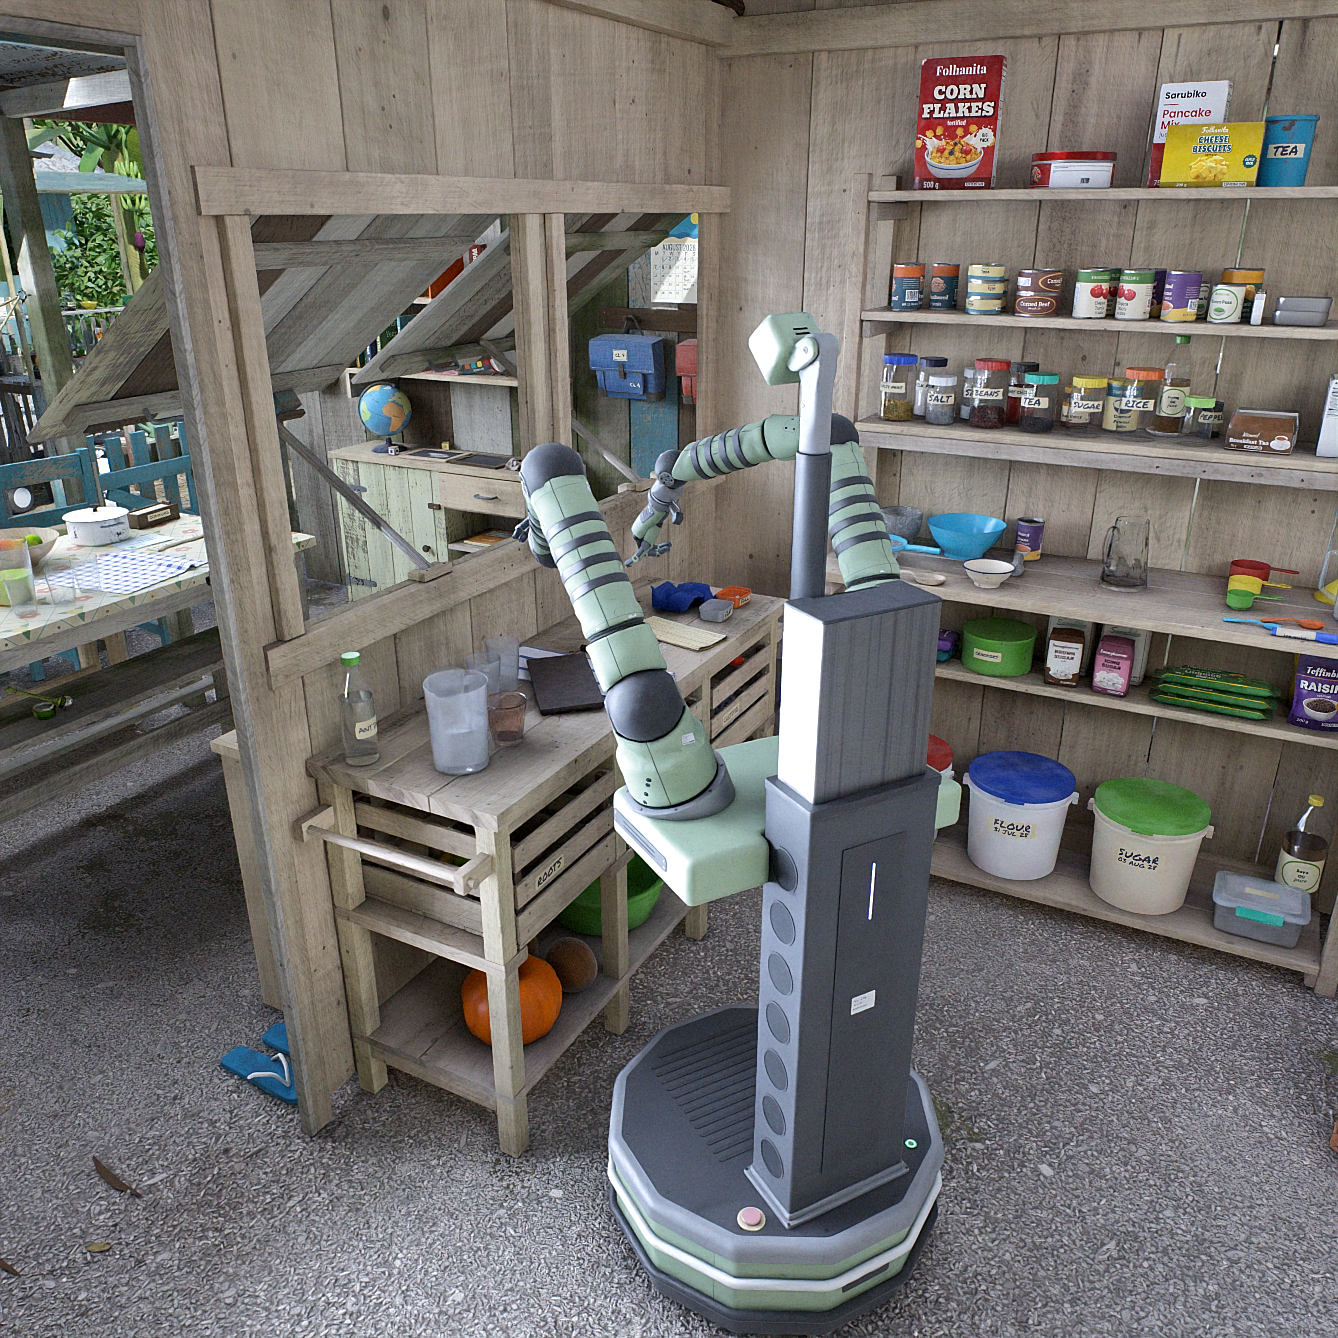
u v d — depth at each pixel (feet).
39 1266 6.896
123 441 25.876
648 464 15.508
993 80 8.987
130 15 5.234
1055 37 9.151
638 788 5.732
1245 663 10.087
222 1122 7.984
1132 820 9.592
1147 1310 6.609
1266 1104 8.130
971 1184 7.466
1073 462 9.322
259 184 6.007
